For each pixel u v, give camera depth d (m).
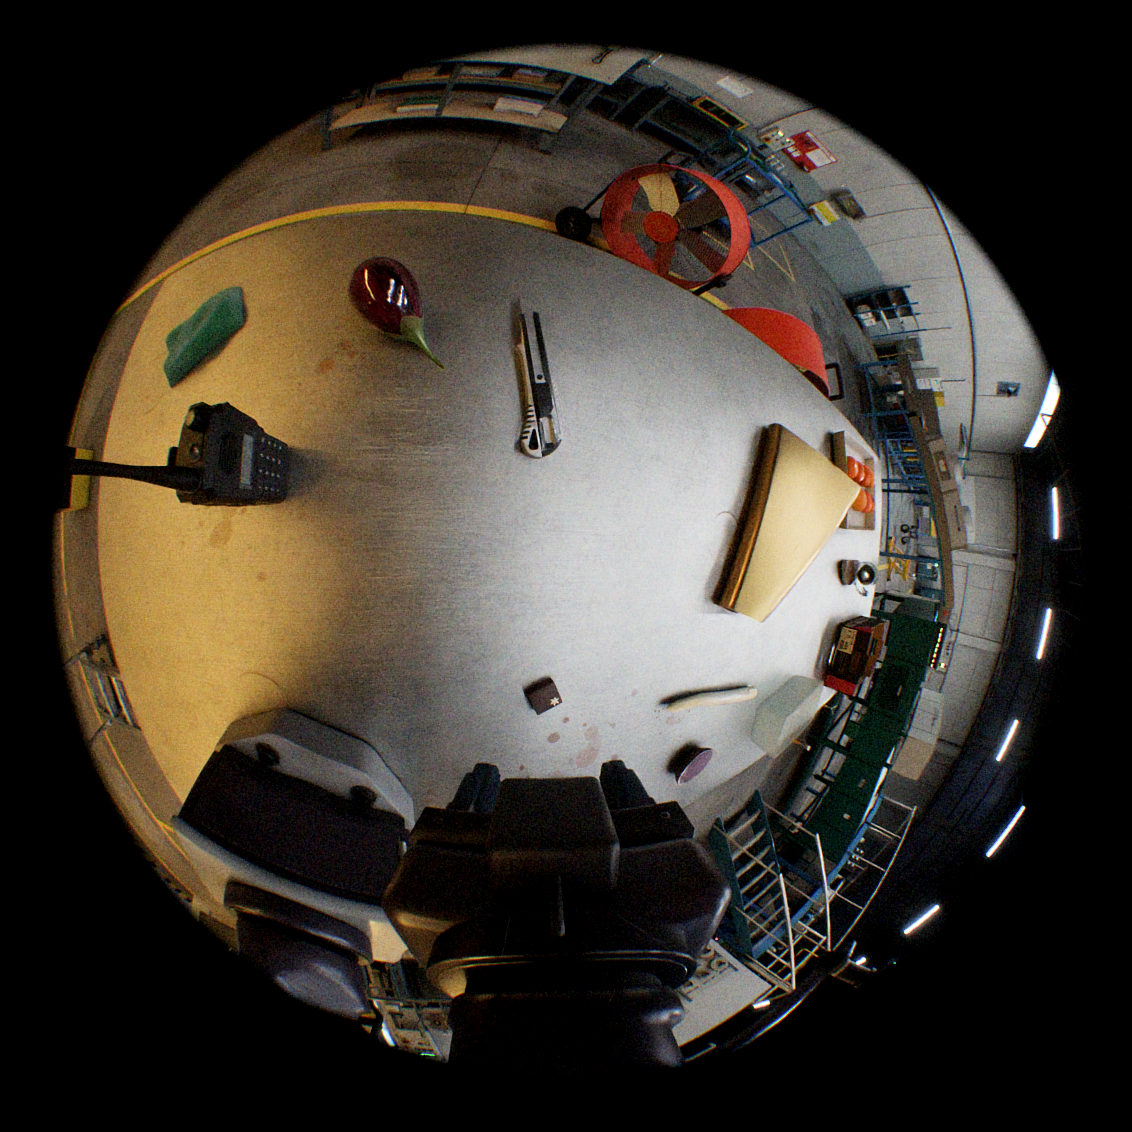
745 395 0.396
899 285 1.776
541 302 0.257
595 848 0.052
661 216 0.734
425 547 0.251
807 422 0.492
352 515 0.221
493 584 0.280
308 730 0.198
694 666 0.410
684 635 0.391
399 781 0.257
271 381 0.165
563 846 0.053
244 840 0.070
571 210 0.852
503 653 0.292
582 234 0.961
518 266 0.239
